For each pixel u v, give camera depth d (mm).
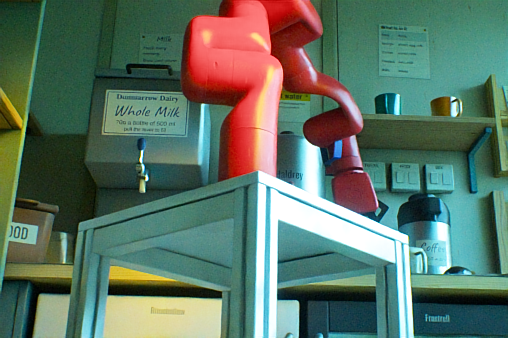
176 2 2412
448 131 2103
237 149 1120
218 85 1166
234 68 1166
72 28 2362
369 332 1463
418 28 2403
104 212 1946
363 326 1465
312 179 1905
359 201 1671
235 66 1167
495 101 2243
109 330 1445
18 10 1621
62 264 1456
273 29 1443
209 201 922
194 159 1804
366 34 2391
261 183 877
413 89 2321
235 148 1122
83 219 2117
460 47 2384
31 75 1564
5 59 1574
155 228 979
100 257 1081
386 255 1072
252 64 1172
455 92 2322
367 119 2039
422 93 2317
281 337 1452
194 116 1848
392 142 2187
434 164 2191
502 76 2349
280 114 2270
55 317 1451
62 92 2275
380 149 2240
